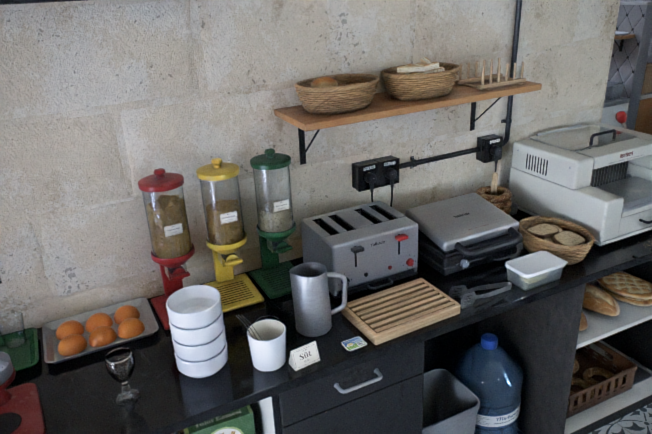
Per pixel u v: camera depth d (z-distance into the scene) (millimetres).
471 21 2061
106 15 1539
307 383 1542
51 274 1705
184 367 1460
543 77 2304
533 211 2250
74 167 1631
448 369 2595
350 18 1851
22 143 1553
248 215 1925
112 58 1580
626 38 3874
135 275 1821
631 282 2419
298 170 1952
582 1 2259
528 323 2246
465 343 2587
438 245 1866
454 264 1875
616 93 4009
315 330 1611
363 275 1797
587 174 2051
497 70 2082
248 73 1762
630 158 2126
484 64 2042
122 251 1775
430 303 1696
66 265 1714
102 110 1614
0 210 1585
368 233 1777
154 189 1557
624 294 2353
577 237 1961
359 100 1733
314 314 1591
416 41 1988
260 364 1488
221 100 1753
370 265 1796
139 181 1603
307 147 1875
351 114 1719
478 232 1882
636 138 2220
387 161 2035
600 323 2235
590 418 2327
